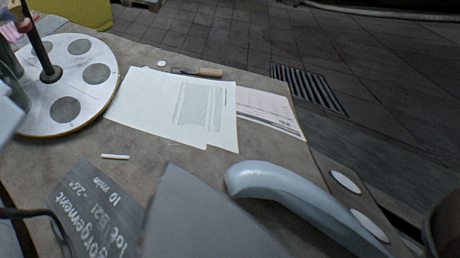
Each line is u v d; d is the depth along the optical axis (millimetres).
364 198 515
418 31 1480
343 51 1380
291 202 334
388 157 942
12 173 444
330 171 541
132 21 2318
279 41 1558
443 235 366
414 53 1341
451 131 1029
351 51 1375
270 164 325
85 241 329
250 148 397
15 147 506
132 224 333
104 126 535
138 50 775
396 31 1490
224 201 138
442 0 1715
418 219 502
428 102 1118
